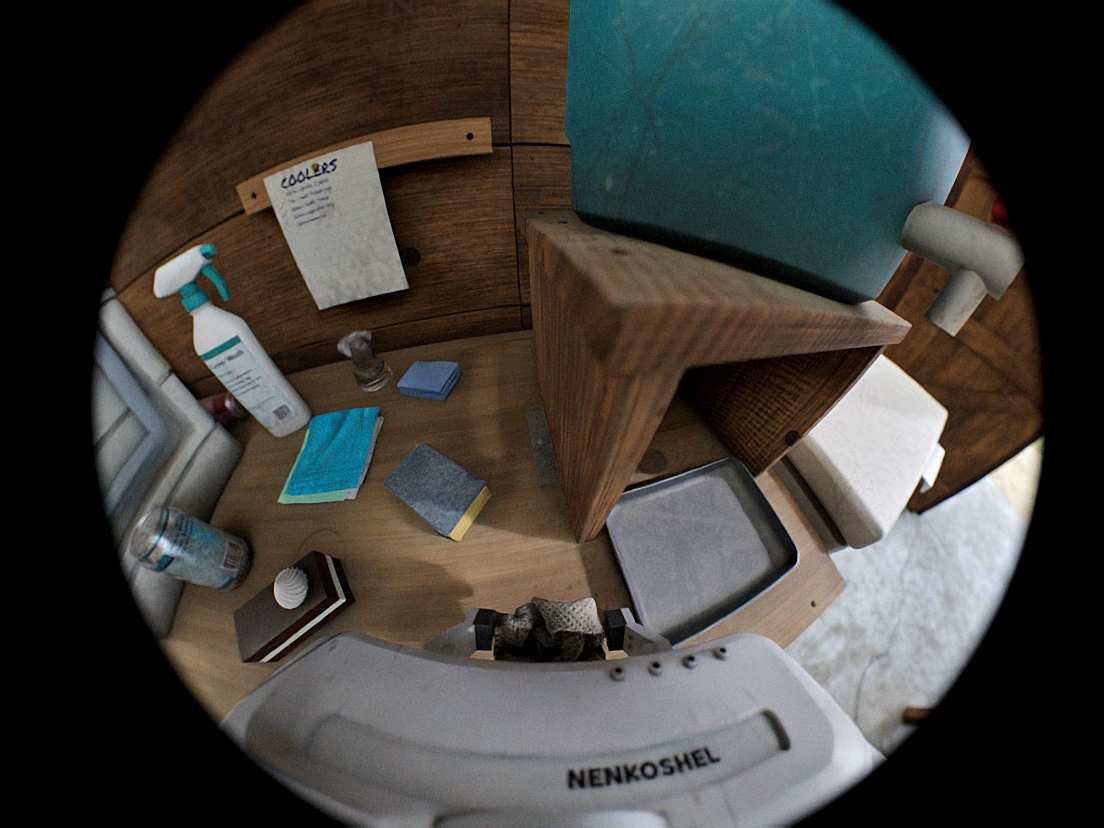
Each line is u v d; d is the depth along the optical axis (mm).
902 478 194
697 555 204
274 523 183
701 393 341
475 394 360
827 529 221
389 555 192
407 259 345
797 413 194
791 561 179
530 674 62
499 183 304
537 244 121
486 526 226
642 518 234
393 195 268
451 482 223
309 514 202
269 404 234
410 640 142
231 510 174
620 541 217
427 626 154
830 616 576
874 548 726
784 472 296
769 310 51
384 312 394
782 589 171
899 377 404
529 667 66
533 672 63
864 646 439
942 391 620
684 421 335
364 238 275
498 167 287
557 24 149
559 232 104
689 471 254
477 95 206
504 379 386
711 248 78
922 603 443
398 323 425
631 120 63
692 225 75
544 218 155
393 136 197
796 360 189
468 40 147
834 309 63
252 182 147
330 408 323
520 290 446
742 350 60
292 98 114
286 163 157
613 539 203
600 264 60
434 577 185
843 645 476
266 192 167
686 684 54
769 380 224
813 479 248
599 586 191
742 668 54
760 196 56
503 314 474
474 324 472
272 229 217
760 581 176
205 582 86
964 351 484
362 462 249
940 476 629
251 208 168
